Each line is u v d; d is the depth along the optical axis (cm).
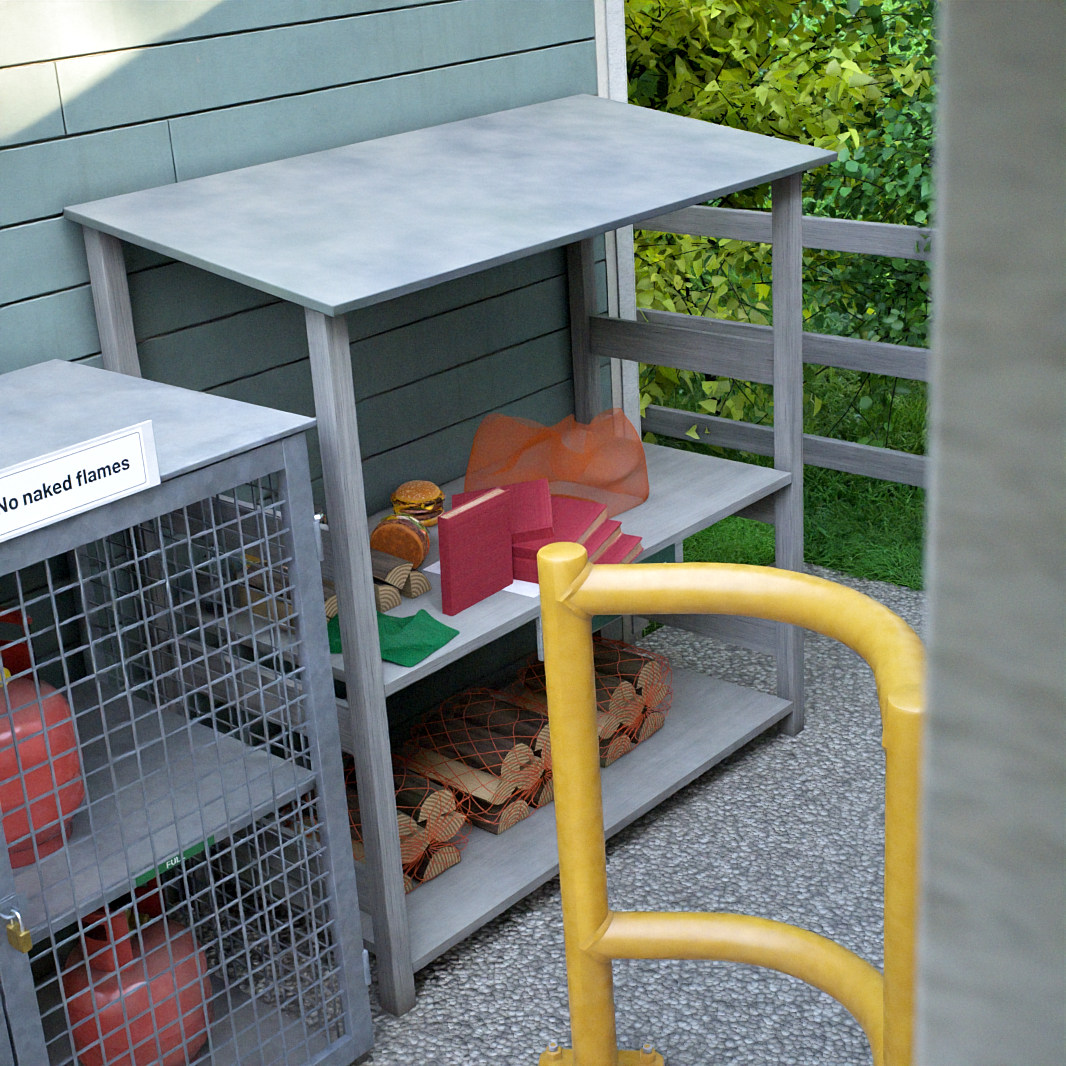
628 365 461.7
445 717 390.9
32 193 318.2
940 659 13.4
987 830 13.6
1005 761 13.3
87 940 308.0
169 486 262.0
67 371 317.8
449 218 325.1
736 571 266.7
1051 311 11.9
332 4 362.4
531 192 343.3
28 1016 261.5
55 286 325.5
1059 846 13.2
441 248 308.4
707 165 367.7
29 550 245.5
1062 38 11.3
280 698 306.0
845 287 552.3
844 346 513.8
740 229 525.6
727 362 411.8
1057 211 11.6
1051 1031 13.8
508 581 354.4
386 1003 338.8
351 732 318.6
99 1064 311.1
